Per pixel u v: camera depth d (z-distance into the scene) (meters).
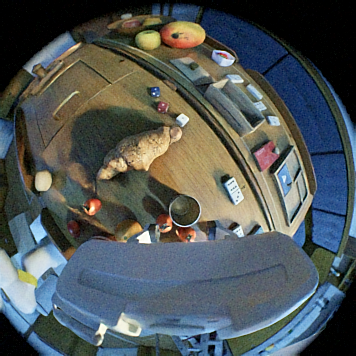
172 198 0.225
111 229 0.225
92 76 0.161
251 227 0.249
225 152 0.220
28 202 0.826
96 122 0.191
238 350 0.547
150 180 0.218
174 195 0.225
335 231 0.285
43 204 0.203
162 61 0.172
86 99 0.176
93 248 0.093
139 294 0.056
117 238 0.182
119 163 0.174
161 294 0.056
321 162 0.305
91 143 0.197
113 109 0.189
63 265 0.430
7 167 0.671
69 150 0.193
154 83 0.185
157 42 0.129
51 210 0.207
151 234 0.135
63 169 0.198
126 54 0.155
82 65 0.141
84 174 0.205
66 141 0.189
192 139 0.212
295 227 0.272
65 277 0.058
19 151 0.144
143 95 0.189
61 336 0.465
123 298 0.051
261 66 0.233
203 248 0.085
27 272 0.171
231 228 0.244
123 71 0.170
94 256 0.084
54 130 0.178
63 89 0.155
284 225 0.263
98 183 0.211
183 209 0.228
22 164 0.154
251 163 0.227
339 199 0.224
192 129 0.209
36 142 0.174
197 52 0.167
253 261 0.063
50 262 0.308
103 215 0.220
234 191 0.220
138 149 0.164
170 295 0.055
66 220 0.215
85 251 0.089
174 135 0.184
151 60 0.168
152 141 0.170
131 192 0.218
